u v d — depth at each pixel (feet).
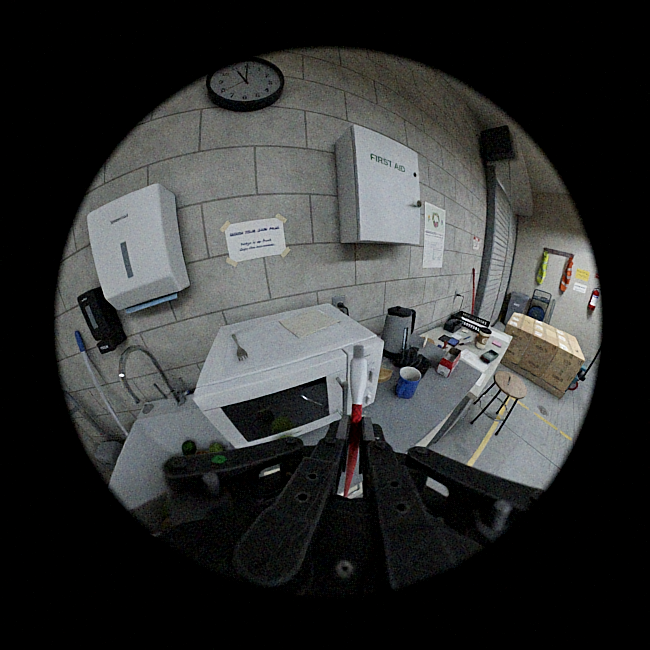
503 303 8.420
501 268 5.654
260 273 1.834
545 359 3.197
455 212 2.893
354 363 0.373
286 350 1.222
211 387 0.855
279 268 1.910
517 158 1.710
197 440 1.798
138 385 1.460
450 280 3.724
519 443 2.142
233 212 1.419
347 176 1.509
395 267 2.690
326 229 1.953
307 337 1.391
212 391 0.825
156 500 0.789
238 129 0.975
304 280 2.110
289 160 1.392
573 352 2.122
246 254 1.672
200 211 1.248
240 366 1.048
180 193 1.052
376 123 1.455
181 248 1.276
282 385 1.009
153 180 0.819
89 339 0.884
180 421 1.599
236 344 1.262
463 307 4.811
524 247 6.308
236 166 1.196
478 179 2.887
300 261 1.987
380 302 2.843
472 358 2.682
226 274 1.658
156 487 0.932
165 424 1.493
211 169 1.092
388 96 1.216
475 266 4.300
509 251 6.042
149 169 0.731
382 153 1.329
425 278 3.180
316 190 1.684
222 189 1.253
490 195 3.242
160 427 1.461
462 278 4.051
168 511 0.739
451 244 3.217
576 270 3.139
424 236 2.709
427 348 2.506
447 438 3.191
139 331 1.317
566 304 4.213
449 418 2.461
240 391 0.890
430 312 3.765
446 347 3.059
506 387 2.550
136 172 0.656
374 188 1.497
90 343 0.902
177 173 0.930
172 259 1.095
